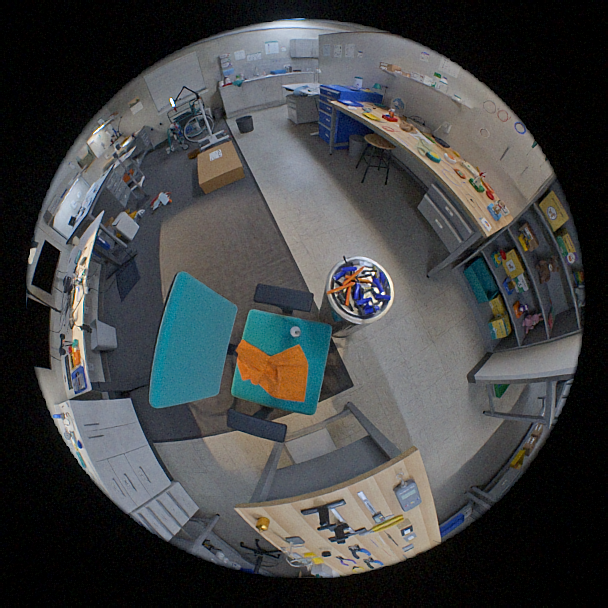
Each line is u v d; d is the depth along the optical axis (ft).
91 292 4.053
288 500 1.056
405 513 0.835
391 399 3.820
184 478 3.015
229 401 3.880
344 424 3.696
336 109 4.241
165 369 1.305
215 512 2.606
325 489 1.120
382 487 1.029
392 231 5.134
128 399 3.297
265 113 8.369
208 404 3.840
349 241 5.028
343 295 2.520
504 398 3.358
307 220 5.260
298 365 2.752
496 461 2.395
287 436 3.198
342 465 1.715
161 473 2.592
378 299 2.540
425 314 4.391
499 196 2.640
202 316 1.820
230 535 2.145
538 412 2.484
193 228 5.351
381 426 3.630
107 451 1.400
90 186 3.356
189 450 3.390
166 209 5.774
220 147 6.067
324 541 0.752
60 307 2.151
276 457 2.350
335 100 4.106
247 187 5.797
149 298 4.676
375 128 3.371
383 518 0.825
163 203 5.775
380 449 1.723
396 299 4.527
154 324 4.436
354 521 0.878
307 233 5.122
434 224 3.625
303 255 4.918
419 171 5.125
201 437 3.545
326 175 5.890
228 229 5.255
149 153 8.320
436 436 3.382
